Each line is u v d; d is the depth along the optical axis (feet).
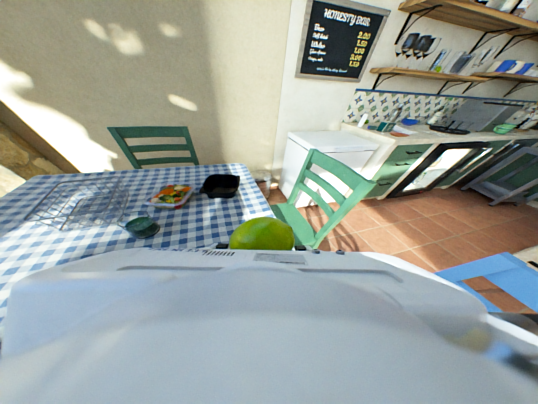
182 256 0.341
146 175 2.734
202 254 0.356
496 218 5.877
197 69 3.268
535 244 4.943
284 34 3.205
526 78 4.915
